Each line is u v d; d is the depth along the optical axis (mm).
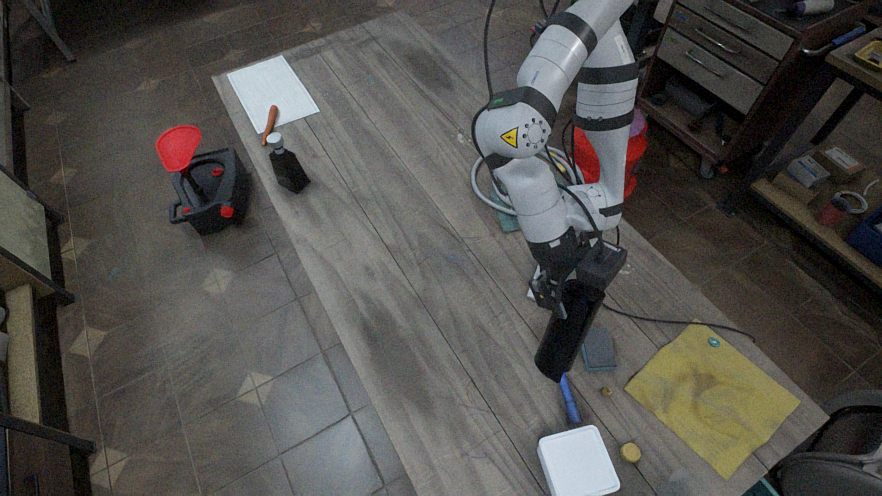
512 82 2752
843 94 2569
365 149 1403
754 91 1808
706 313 1053
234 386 1790
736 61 1817
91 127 2709
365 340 1055
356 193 1306
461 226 1223
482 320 1070
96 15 3447
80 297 2051
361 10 3290
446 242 1197
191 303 2007
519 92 576
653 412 936
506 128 570
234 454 1650
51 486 1394
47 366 1871
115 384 1816
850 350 1754
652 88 2343
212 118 2702
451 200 1275
